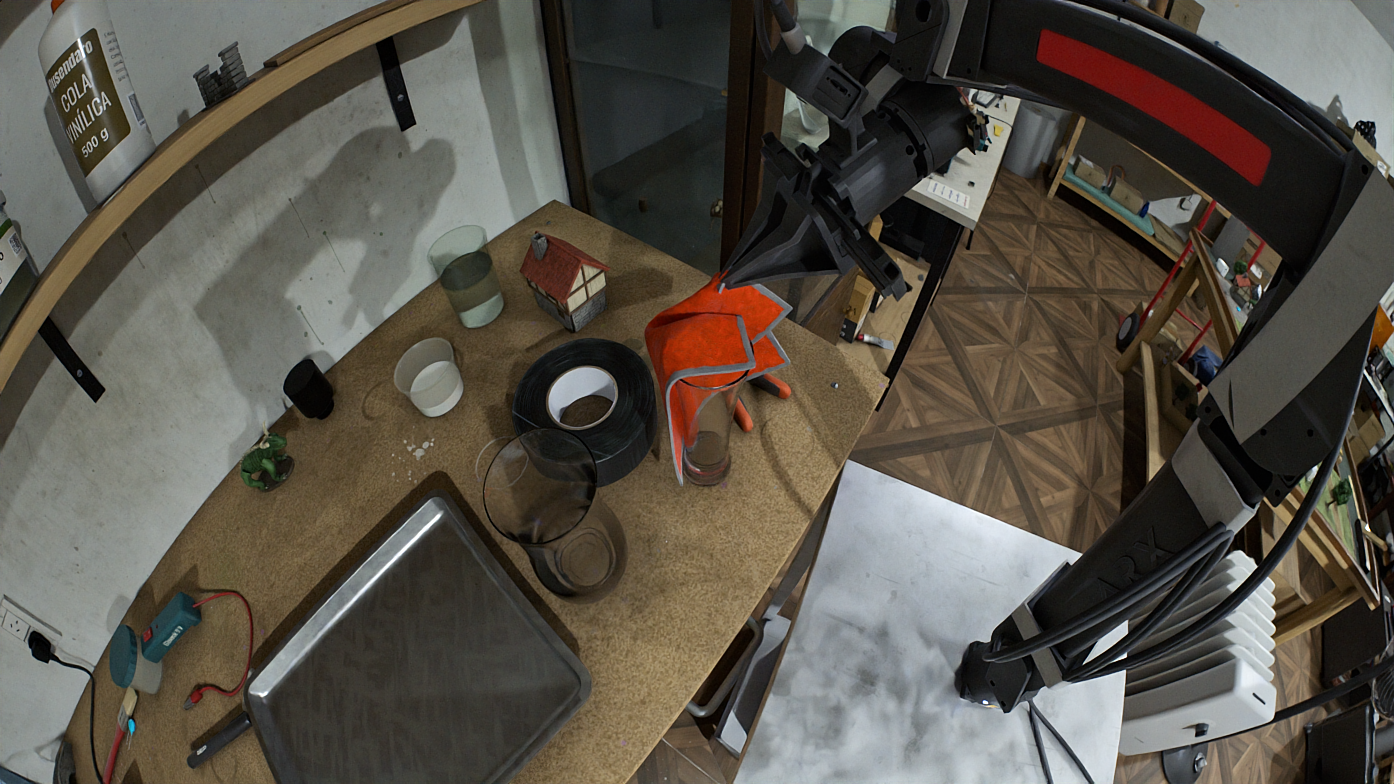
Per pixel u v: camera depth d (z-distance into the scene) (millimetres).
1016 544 419
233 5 187
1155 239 2214
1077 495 1319
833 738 323
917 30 200
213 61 201
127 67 115
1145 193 2427
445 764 259
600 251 617
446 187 536
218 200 277
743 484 417
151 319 245
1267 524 716
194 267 278
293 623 304
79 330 157
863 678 352
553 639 309
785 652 369
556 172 687
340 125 368
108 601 212
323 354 478
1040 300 1946
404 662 303
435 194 527
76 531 168
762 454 436
